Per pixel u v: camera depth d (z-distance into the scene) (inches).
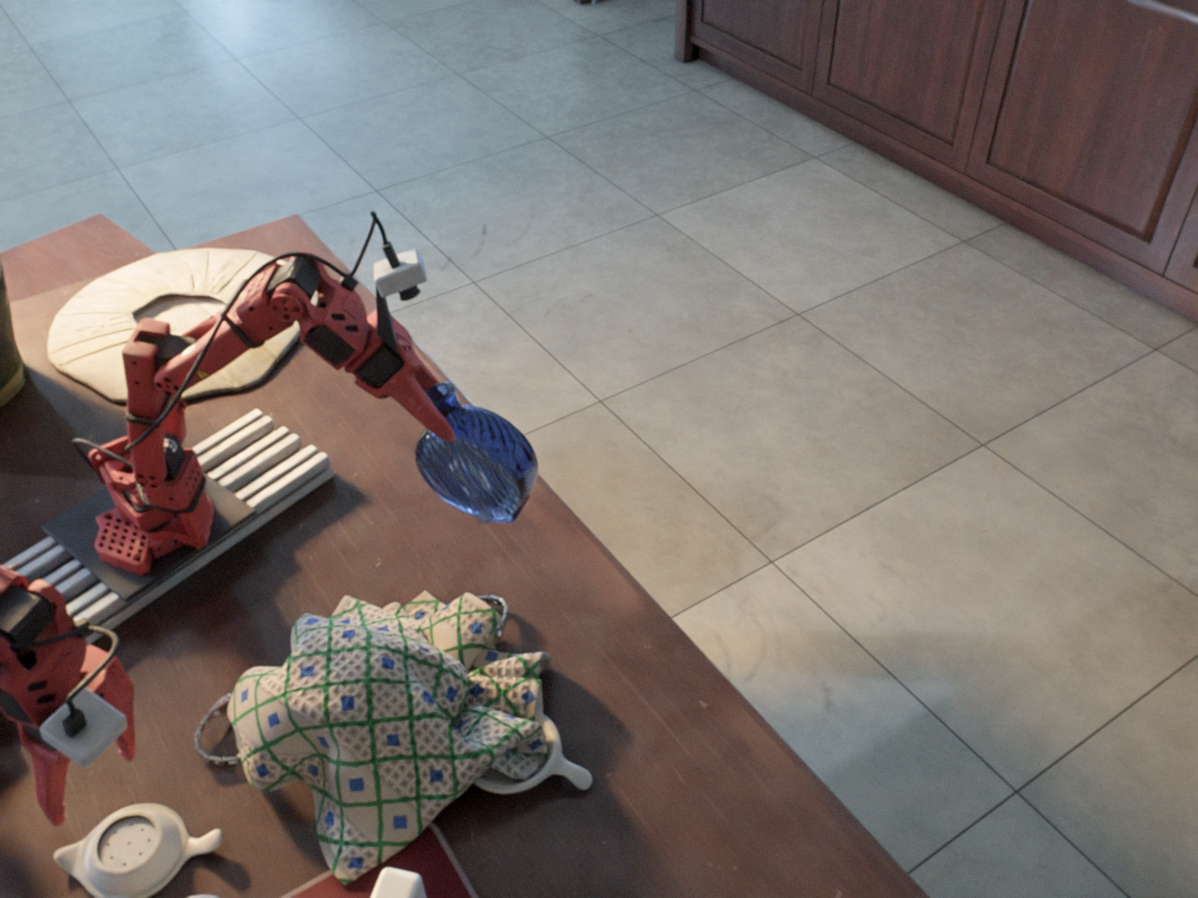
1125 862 65.37
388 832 32.90
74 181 131.08
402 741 33.17
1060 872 64.98
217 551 42.28
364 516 43.96
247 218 123.83
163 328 34.84
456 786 33.05
